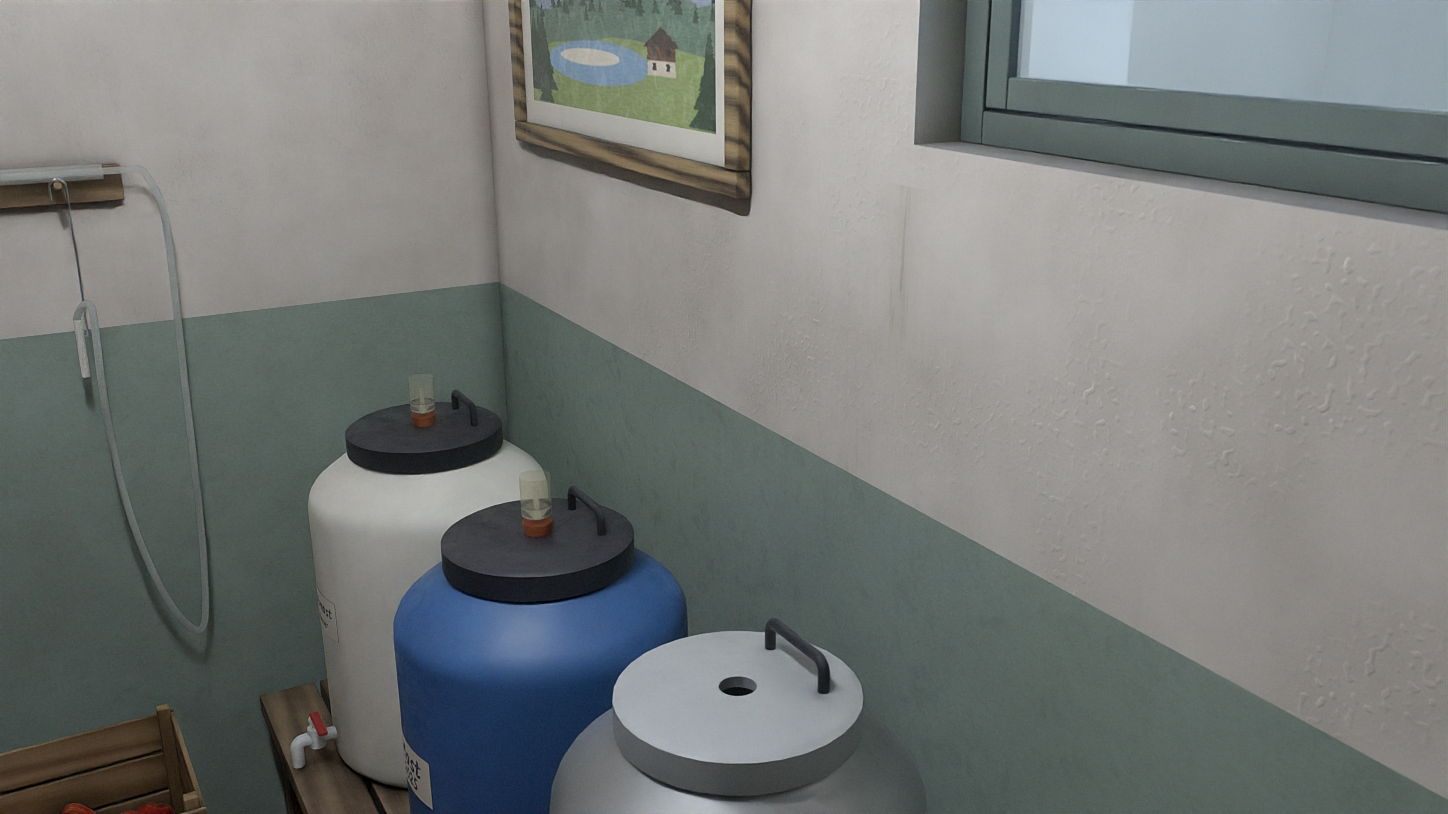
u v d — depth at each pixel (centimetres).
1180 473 108.3
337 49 228.3
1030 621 128.5
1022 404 124.4
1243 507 103.1
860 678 158.8
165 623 240.8
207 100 220.0
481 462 209.1
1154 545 112.2
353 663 209.4
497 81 238.3
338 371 244.2
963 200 127.3
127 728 235.8
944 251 131.2
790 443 164.8
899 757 127.4
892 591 149.5
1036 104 124.7
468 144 244.7
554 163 220.1
